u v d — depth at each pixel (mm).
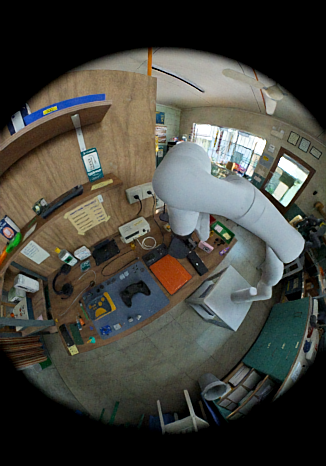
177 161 73
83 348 220
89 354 491
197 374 430
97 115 99
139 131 276
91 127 153
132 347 685
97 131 182
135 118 209
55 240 372
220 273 823
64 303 352
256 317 798
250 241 1632
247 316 844
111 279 491
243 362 359
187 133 1894
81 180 304
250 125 614
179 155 76
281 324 388
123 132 246
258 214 92
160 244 636
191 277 513
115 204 528
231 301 543
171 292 465
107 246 610
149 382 365
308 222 476
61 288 402
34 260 287
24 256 218
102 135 209
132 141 305
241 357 462
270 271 209
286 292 778
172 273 525
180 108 1229
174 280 503
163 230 710
